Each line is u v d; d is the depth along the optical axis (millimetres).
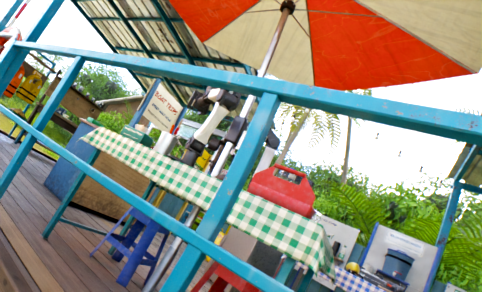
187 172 1244
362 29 1633
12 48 2124
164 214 726
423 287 2532
